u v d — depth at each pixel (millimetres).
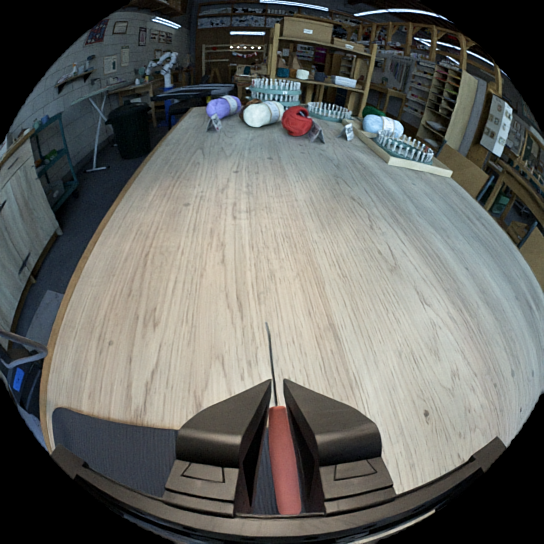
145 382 172
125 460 118
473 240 368
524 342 209
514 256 357
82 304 213
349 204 392
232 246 296
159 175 419
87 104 1881
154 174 422
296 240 314
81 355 174
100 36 1297
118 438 130
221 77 6843
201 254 282
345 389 185
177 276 256
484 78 4233
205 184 400
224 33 5566
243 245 299
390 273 287
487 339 220
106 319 207
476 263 321
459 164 787
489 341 217
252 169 453
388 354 210
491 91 1423
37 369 178
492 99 1412
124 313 215
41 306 377
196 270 264
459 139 2211
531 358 186
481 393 171
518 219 2387
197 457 51
